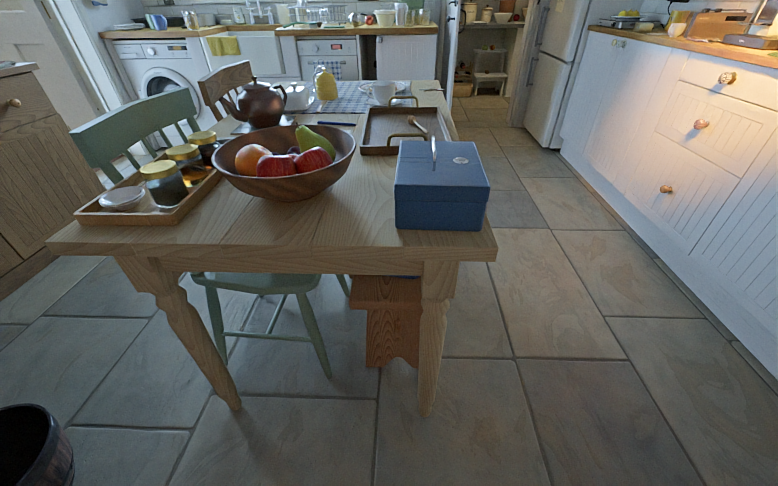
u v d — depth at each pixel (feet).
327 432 3.347
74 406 3.604
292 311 4.636
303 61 8.072
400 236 1.879
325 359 3.667
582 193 7.182
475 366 3.910
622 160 6.134
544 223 6.284
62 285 5.134
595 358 3.975
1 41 7.619
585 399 3.574
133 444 3.287
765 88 3.711
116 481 3.037
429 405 3.242
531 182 7.633
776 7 4.070
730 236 4.091
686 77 4.757
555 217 6.442
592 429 3.330
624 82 6.106
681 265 5.002
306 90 3.996
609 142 6.533
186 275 5.272
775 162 3.604
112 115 2.481
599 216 6.445
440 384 3.738
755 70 3.819
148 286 2.326
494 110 12.284
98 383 3.824
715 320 4.391
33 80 5.242
